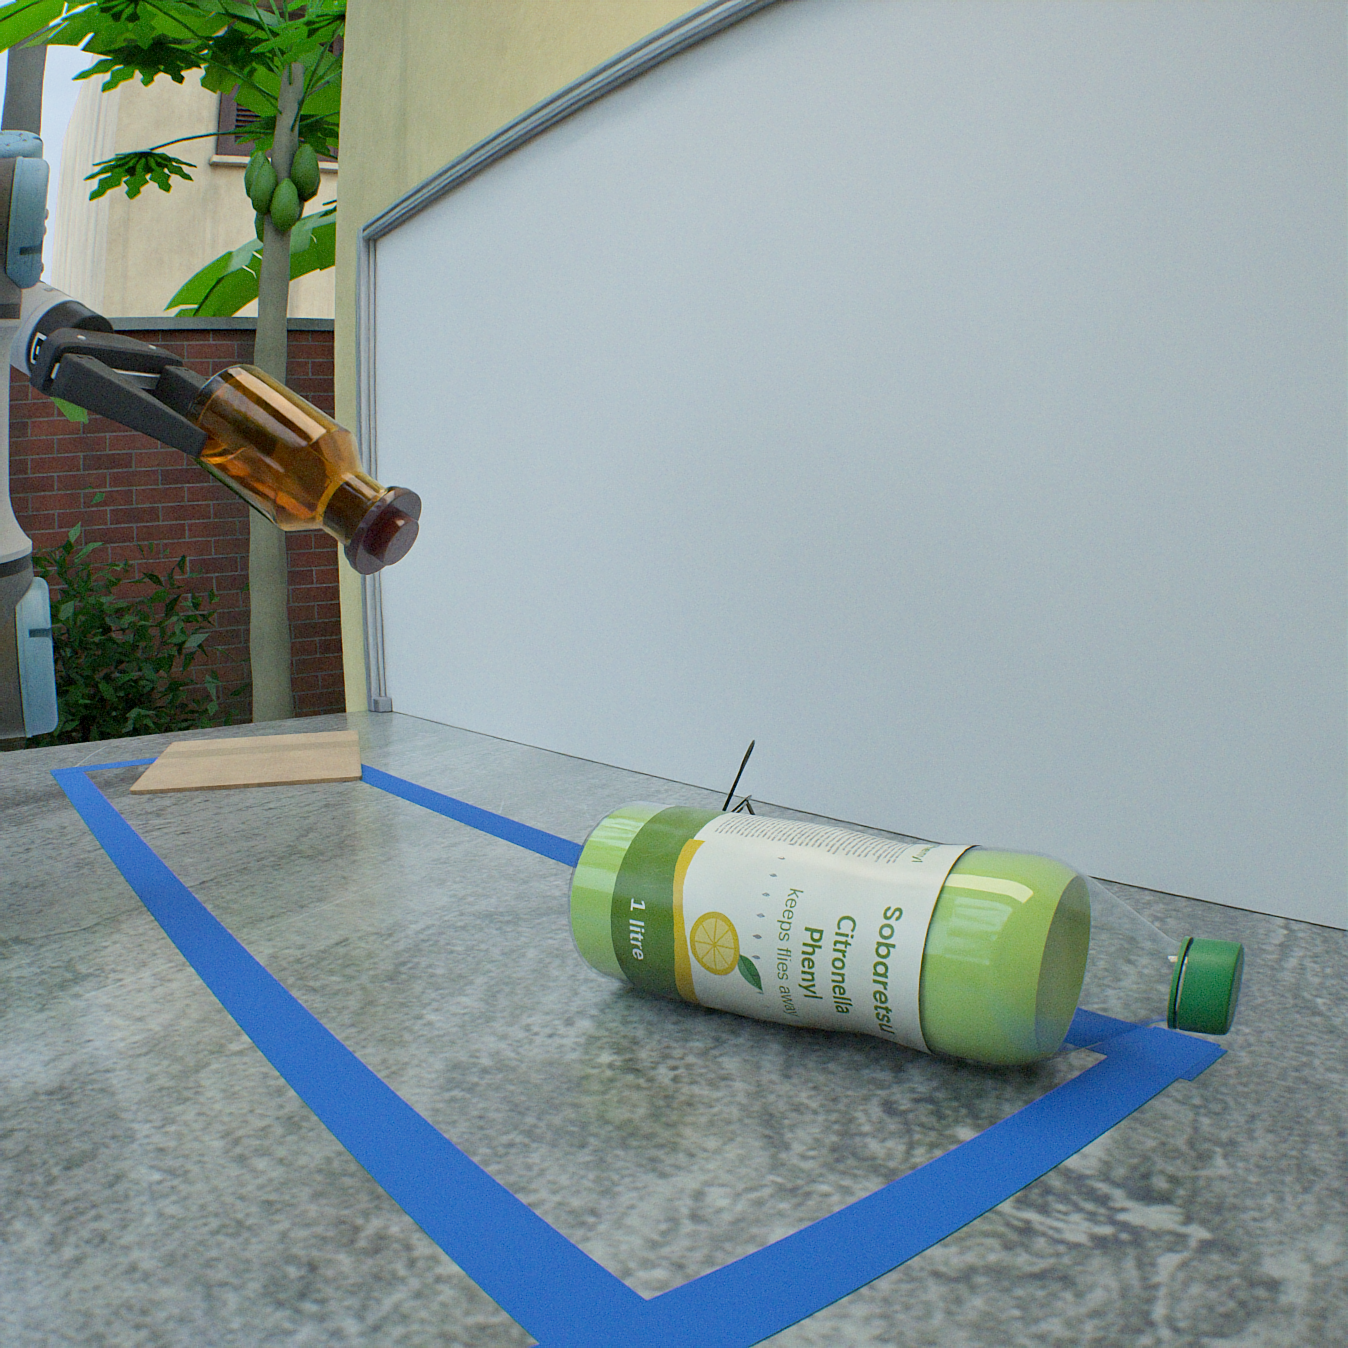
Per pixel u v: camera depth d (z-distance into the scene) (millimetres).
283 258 3300
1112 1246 267
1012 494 637
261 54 3381
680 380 882
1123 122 529
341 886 656
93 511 4595
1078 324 581
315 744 1152
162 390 696
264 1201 309
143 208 7089
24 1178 303
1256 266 483
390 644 1407
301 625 5246
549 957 535
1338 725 480
